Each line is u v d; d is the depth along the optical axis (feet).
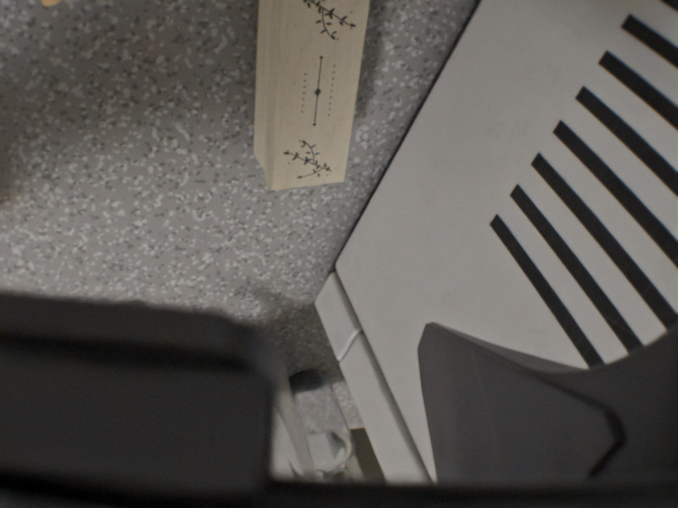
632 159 0.625
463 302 0.856
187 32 0.810
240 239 1.127
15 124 0.816
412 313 0.958
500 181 0.808
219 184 1.021
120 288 1.118
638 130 0.619
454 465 0.407
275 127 0.835
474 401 0.378
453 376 0.423
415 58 0.960
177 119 0.906
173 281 1.149
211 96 0.897
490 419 0.349
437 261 0.914
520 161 0.777
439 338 0.463
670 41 0.581
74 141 0.871
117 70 0.815
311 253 1.215
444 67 0.931
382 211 1.053
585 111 0.685
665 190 0.587
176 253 1.101
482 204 0.836
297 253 1.203
